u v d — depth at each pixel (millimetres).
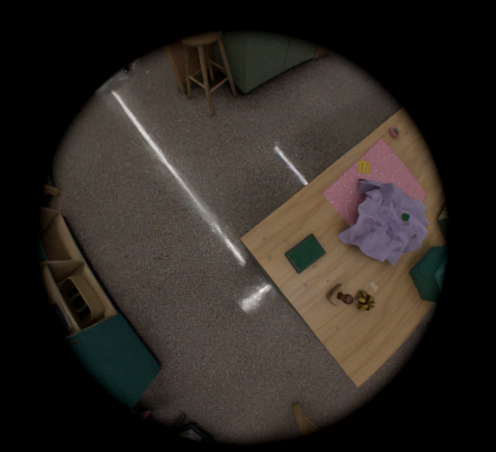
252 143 1501
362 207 465
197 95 1542
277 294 1403
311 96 1543
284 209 522
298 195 525
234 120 1519
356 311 498
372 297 467
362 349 489
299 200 524
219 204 1459
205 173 1480
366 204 456
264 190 1469
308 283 505
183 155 1493
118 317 1259
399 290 503
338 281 505
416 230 479
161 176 1478
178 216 1451
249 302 1398
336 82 1562
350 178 528
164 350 1365
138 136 1509
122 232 1440
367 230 467
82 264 1321
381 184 479
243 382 1346
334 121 1523
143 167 1485
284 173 1480
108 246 1431
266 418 1317
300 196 525
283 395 1336
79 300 1263
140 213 1453
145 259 1423
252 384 1345
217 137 1506
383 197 482
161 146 1500
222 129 1512
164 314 1389
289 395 1335
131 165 1487
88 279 1312
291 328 1382
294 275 507
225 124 1516
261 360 1361
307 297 502
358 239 483
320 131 1513
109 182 1476
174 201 1461
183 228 1443
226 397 1335
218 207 1457
